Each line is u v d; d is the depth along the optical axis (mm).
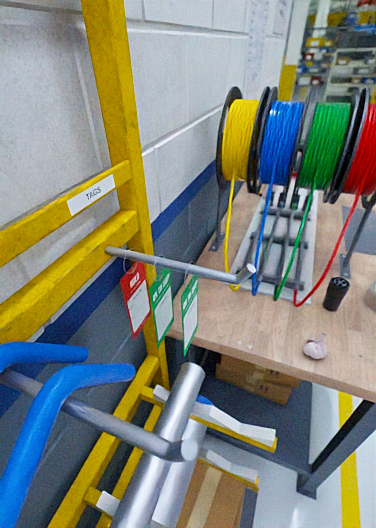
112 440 622
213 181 1121
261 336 785
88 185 365
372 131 685
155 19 519
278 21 1673
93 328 551
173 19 577
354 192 794
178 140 728
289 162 774
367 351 738
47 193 377
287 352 742
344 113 710
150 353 789
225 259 801
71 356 349
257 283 911
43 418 217
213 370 1491
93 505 534
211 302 895
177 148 733
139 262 459
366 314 838
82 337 523
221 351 788
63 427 536
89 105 413
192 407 638
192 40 678
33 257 378
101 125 446
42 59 328
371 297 843
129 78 393
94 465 585
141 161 470
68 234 430
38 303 330
